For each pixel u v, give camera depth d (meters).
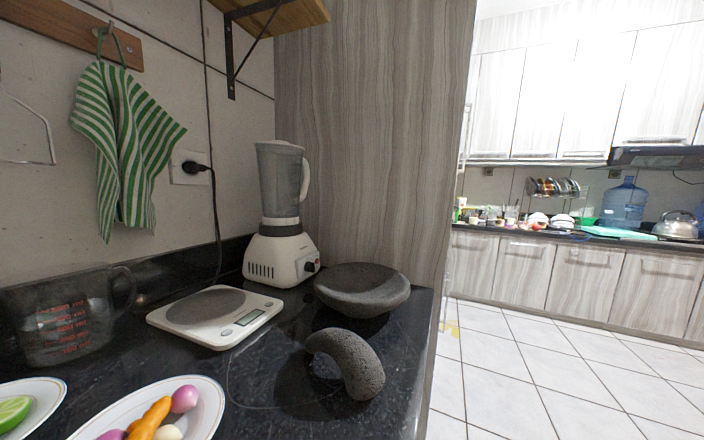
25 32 0.317
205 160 0.557
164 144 0.452
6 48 0.305
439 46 0.551
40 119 0.335
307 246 0.619
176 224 0.521
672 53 1.641
